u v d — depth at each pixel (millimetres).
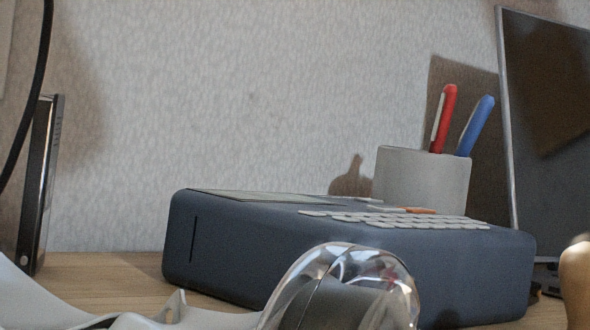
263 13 738
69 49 632
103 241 668
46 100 528
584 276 439
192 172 712
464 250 543
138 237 687
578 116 839
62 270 569
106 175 663
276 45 751
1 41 592
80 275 561
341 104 807
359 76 817
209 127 717
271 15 744
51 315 411
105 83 653
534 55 811
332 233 492
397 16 840
